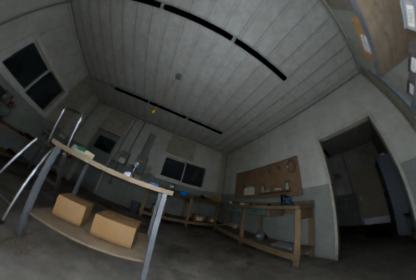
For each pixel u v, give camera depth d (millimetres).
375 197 1554
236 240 1999
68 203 558
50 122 1561
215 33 1449
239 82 2144
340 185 2880
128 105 3347
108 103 3431
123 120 3631
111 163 2890
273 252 1123
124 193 2719
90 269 336
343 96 1398
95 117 3143
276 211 1707
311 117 2027
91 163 648
